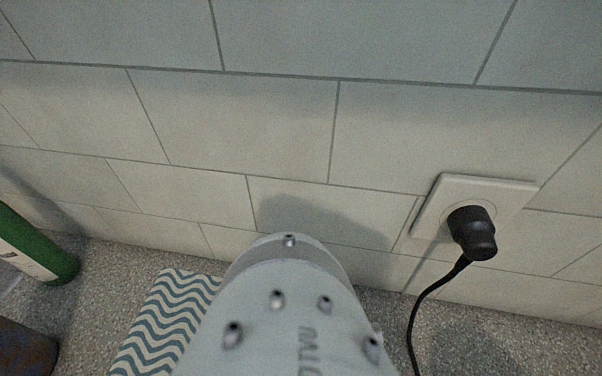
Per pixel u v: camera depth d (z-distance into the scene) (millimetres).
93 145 270
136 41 180
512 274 283
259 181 258
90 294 377
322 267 87
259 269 80
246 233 334
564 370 299
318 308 60
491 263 277
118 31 178
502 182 195
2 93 242
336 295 71
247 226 321
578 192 195
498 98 160
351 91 175
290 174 242
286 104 192
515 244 249
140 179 296
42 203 390
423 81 161
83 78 211
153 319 350
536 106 159
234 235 344
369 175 224
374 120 187
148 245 422
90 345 331
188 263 408
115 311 360
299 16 150
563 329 329
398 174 217
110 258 418
